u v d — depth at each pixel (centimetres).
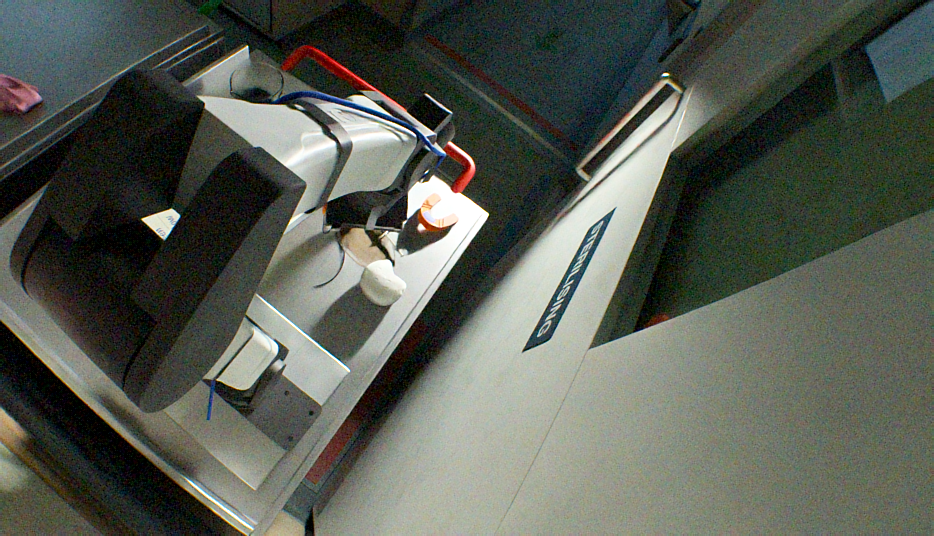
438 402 74.3
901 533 8.7
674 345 24.9
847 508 10.1
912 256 12.9
